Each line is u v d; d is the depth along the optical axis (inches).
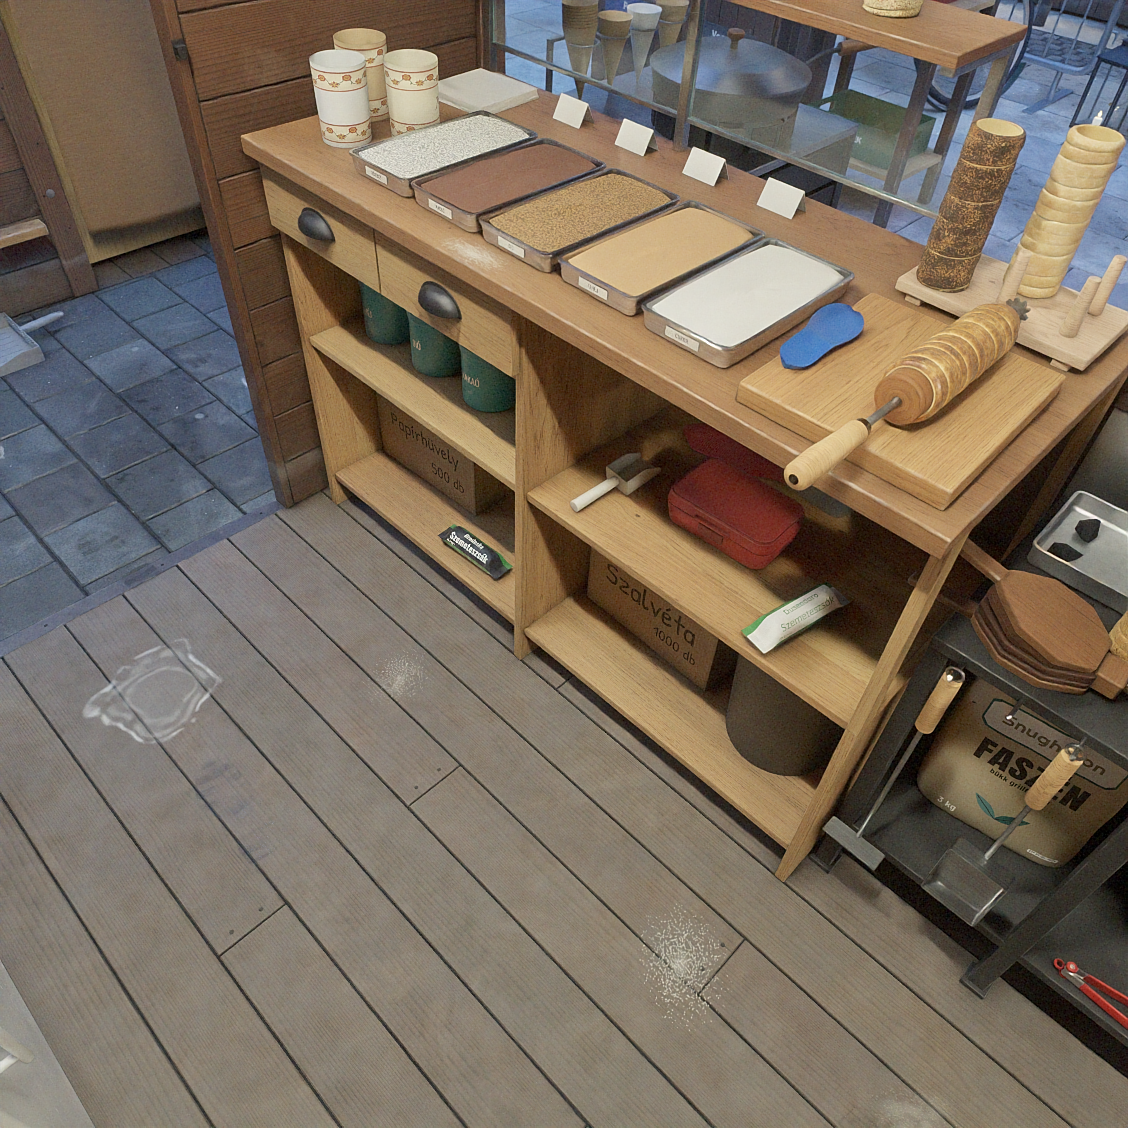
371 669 74.71
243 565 82.12
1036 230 47.34
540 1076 54.24
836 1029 56.90
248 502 87.99
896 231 137.35
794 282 48.92
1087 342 46.33
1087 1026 57.81
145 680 72.83
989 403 42.06
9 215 102.08
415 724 71.15
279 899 60.92
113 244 115.94
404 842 64.24
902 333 46.05
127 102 102.93
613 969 58.78
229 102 62.38
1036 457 41.53
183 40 58.24
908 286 50.03
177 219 120.22
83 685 72.17
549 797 67.29
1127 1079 55.72
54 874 61.33
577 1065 54.76
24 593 78.53
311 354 76.04
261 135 62.46
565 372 58.24
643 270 49.22
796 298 48.00
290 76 64.50
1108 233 140.19
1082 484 55.35
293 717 71.08
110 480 89.21
